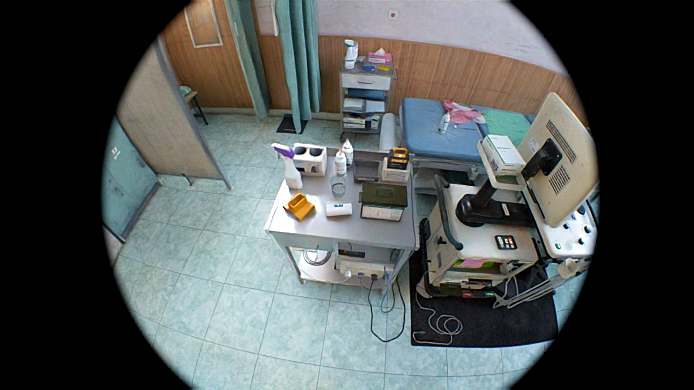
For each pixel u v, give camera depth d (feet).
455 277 3.882
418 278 5.204
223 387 3.650
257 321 4.526
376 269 3.625
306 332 4.440
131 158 5.453
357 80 6.528
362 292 5.000
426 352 4.221
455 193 3.915
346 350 4.247
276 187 6.918
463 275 3.688
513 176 2.577
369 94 7.660
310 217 3.087
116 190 5.012
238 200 6.564
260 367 3.971
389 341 4.364
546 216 2.521
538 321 4.459
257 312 4.644
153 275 4.973
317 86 7.069
